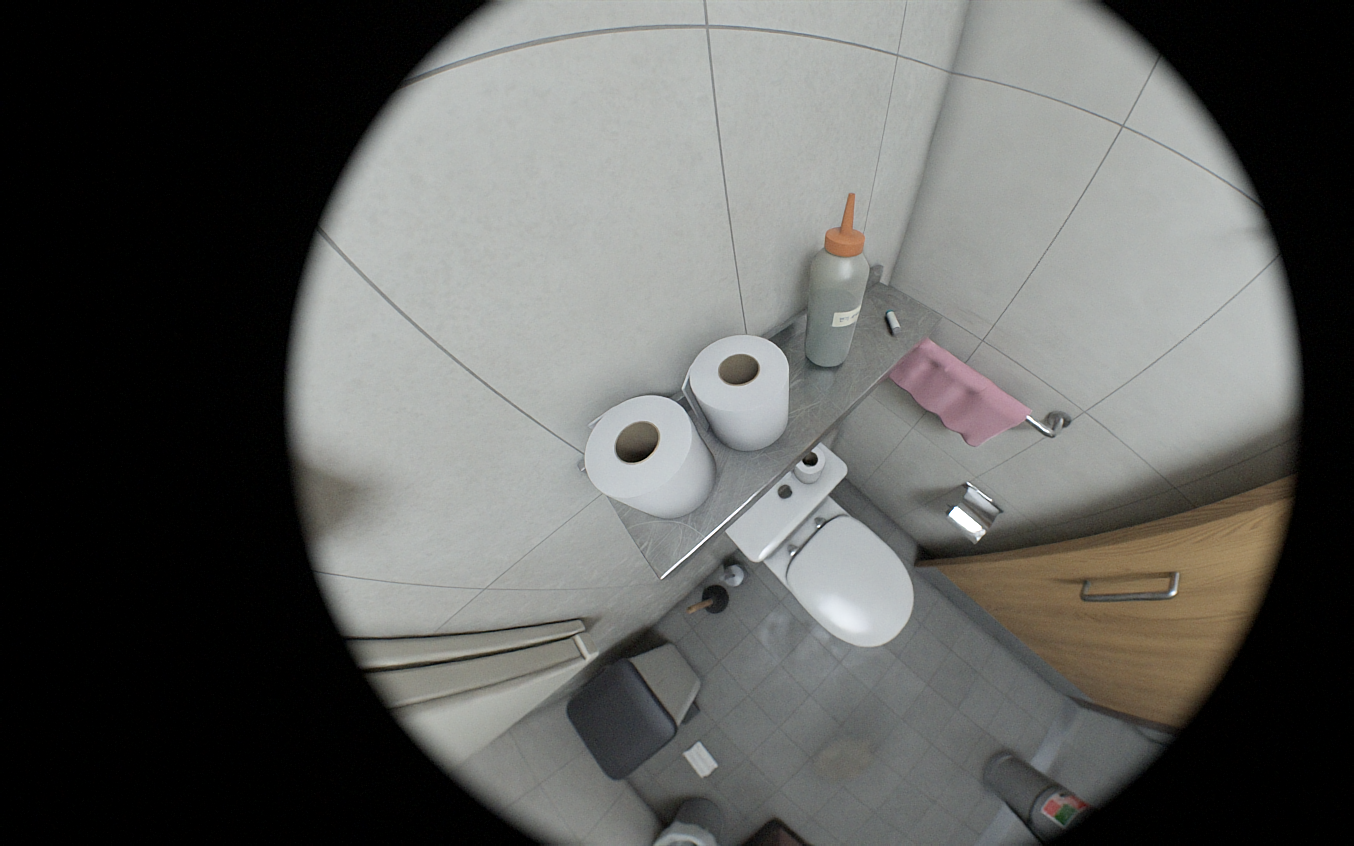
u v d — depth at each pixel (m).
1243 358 0.203
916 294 0.582
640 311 0.236
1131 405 0.366
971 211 0.400
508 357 0.171
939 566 1.083
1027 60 0.214
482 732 0.265
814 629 1.171
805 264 0.363
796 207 0.286
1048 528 0.663
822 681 1.047
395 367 0.112
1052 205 0.310
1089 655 0.625
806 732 0.926
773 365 0.284
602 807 0.572
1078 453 0.492
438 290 0.114
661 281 0.233
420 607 0.192
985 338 0.524
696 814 0.646
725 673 1.053
